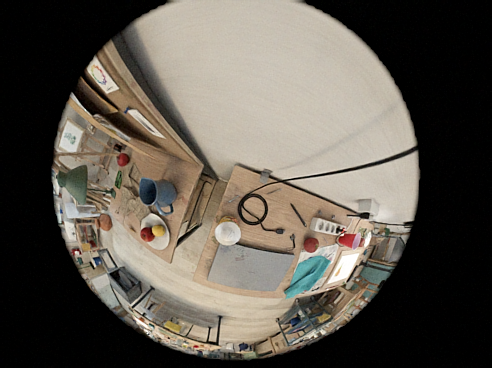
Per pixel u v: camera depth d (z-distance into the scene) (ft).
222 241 0.998
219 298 3.089
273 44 0.178
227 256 1.199
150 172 1.630
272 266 1.173
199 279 1.163
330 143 0.486
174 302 2.791
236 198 1.403
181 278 3.247
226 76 0.372
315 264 1.179
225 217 1.277
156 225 1.340
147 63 0.278
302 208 1.392
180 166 1.661
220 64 0.314
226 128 0.811
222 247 1.221
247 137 0.833
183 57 0.281
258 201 1.402
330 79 0.197
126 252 3.215
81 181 0.368
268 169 1.338
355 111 0.228
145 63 0.273
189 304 2.861
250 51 0.230
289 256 1.199
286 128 0.568
